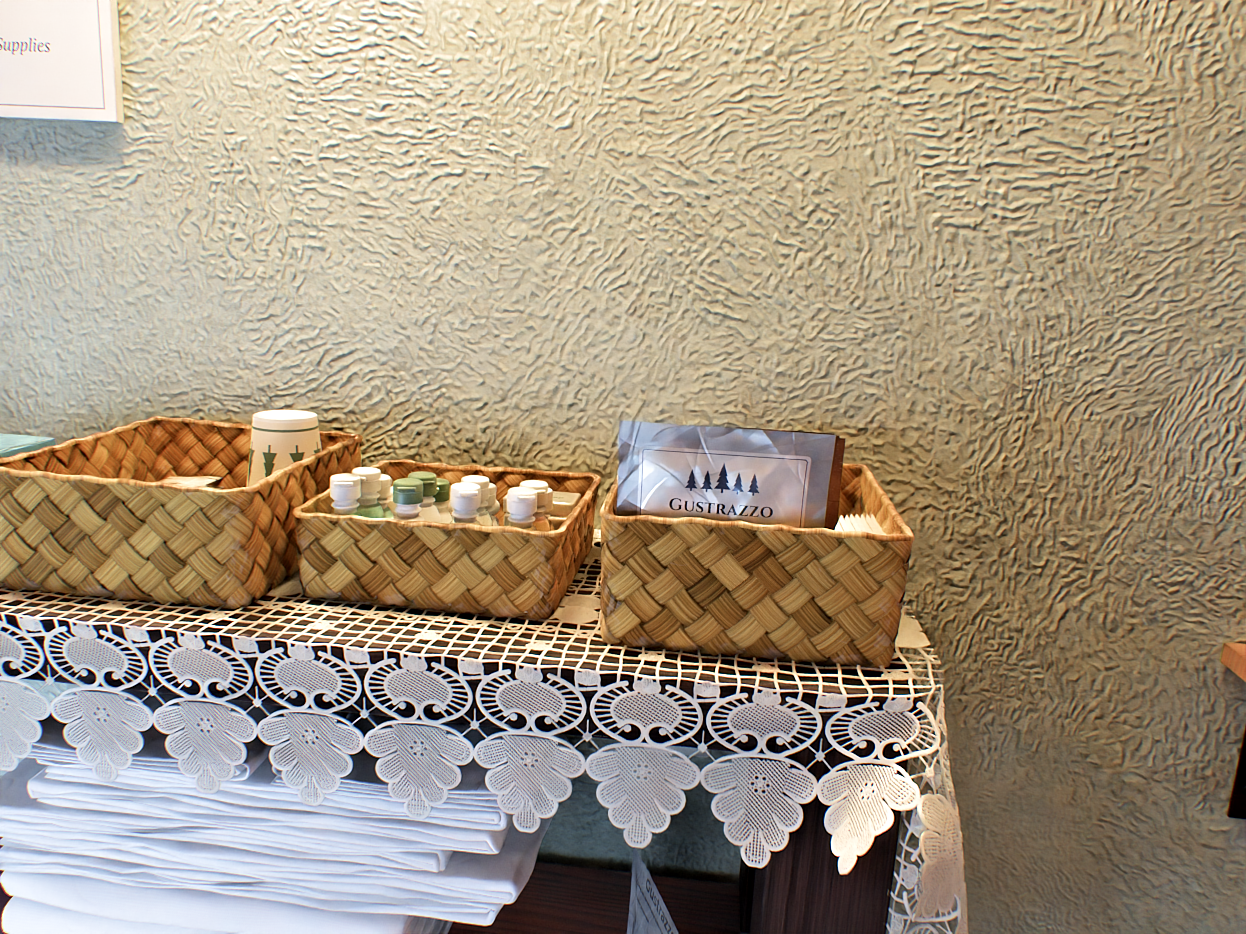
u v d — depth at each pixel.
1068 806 0.973
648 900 0.812
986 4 0.831
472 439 0.963
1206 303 0.861
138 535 0.711
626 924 0.939
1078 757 0.962
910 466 0.921
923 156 0.862
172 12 0.909
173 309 0.970
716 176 0.886
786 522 0.672
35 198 0.961
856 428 0.919
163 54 0.918
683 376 0.927
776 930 0.690
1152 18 0.820
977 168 0.859
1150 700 0.942
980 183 0.862
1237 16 0.813
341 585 0.745
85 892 0.776
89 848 0.774
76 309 0.981
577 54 0.877
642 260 0.909
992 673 0.954
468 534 0.718
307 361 0.965
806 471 0.668
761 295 0.903
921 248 0.879
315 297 0.951
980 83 0.845
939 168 0.863
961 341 0.892
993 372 0.894
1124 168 0.846
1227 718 0.937
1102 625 0.932
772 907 0.687
